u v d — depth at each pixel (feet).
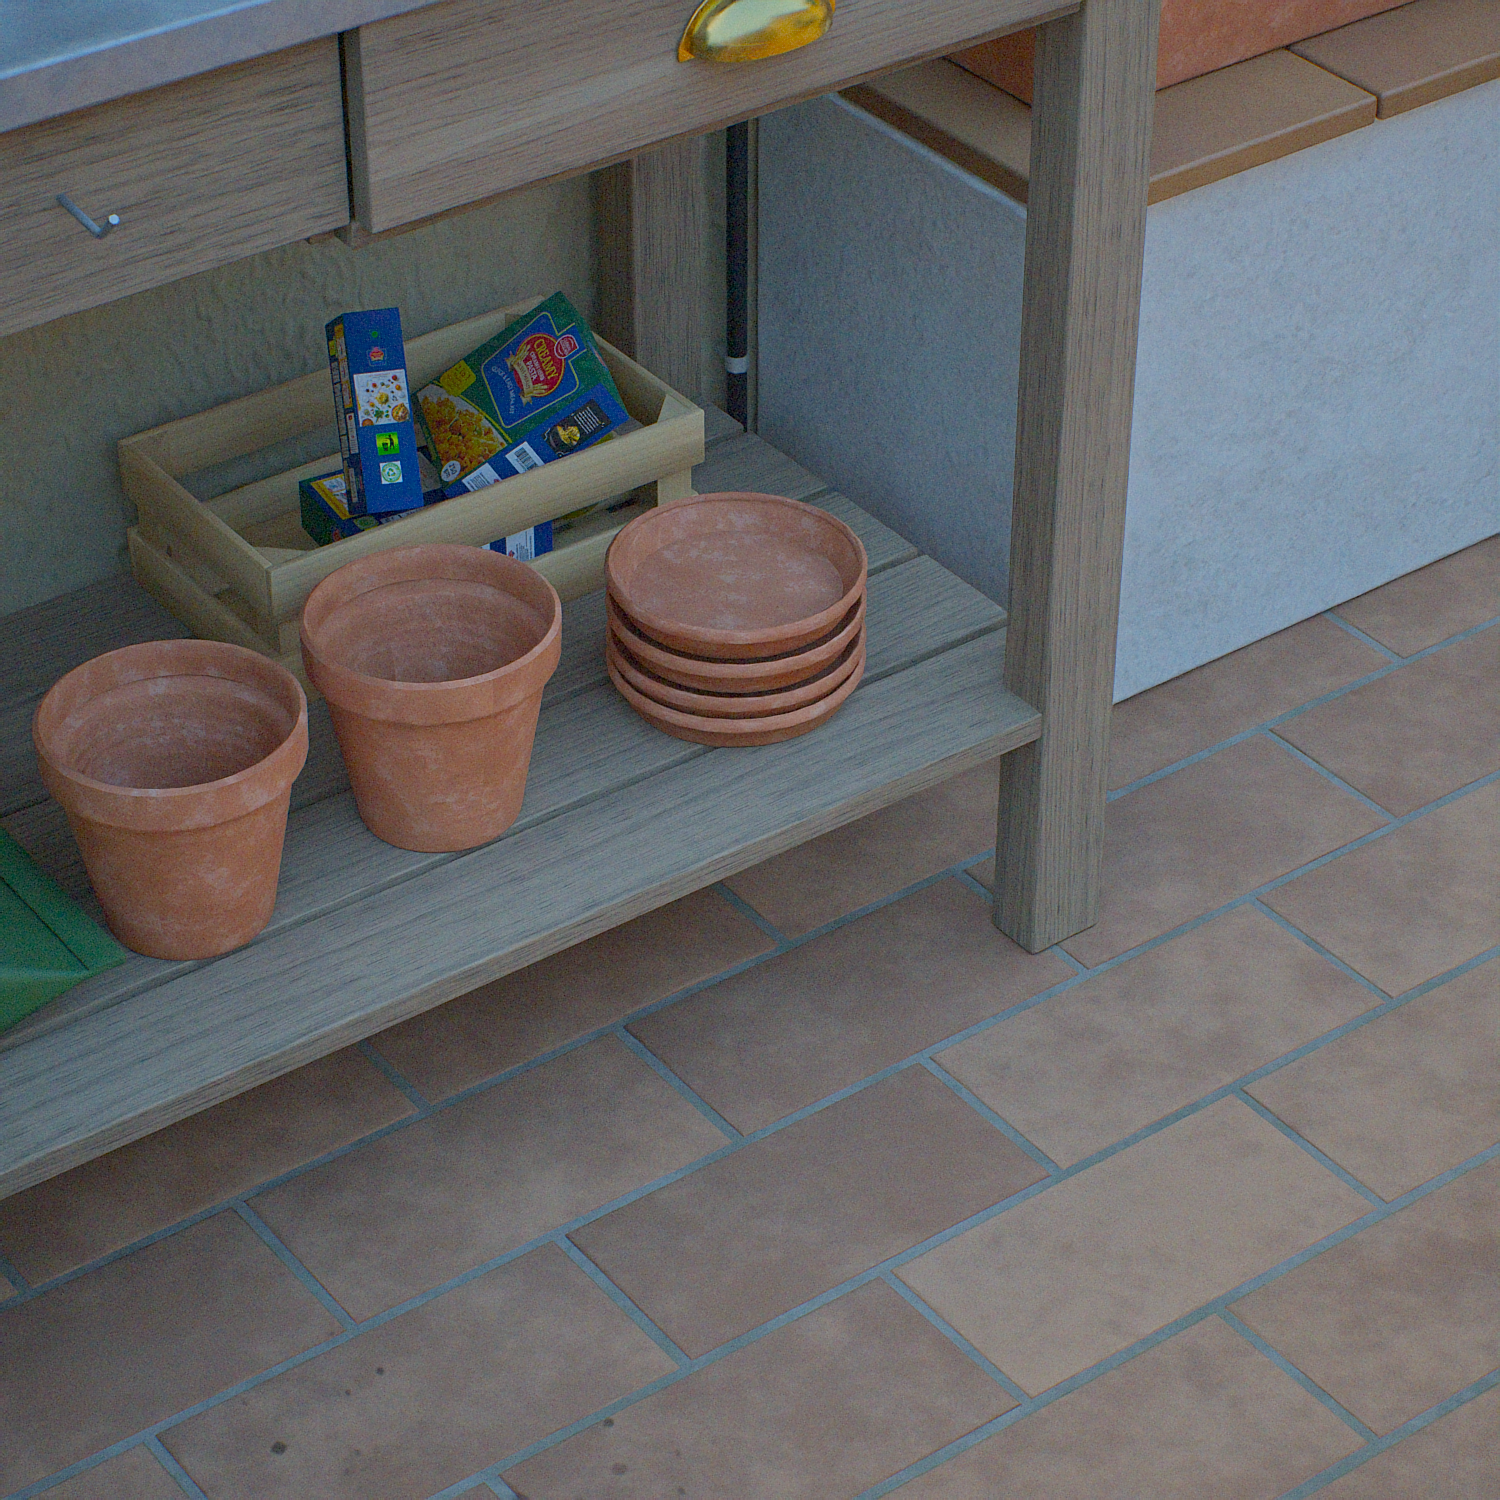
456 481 8.518
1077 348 7.776
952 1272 7.843
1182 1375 7.609
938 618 8.587
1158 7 7.444
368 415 8.207
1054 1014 8.507
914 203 8.887
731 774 8.110
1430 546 9.916
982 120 8.736
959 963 8.650
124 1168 8.090
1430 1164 8.111
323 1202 8.009
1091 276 7.698
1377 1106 8.260
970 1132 8.188
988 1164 8.108
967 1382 7.591
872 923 8.768
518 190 6.724
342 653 7.885
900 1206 8.002
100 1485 7.365
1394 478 9.684
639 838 7.929
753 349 9.707
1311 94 8.846
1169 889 8.869
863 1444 7.456
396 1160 8.114
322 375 8.733
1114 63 7.445
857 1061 8.375
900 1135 8.180
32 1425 7.493
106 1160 8.110
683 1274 7.837
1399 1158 8.126
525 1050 8.403
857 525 8.897
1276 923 8.774
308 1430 7.483
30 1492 7.359
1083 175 7.543
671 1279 7.825
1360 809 9.118
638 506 8.887
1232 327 9.023
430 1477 7.384
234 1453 7.434
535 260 9.133
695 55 6.714
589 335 8.760
